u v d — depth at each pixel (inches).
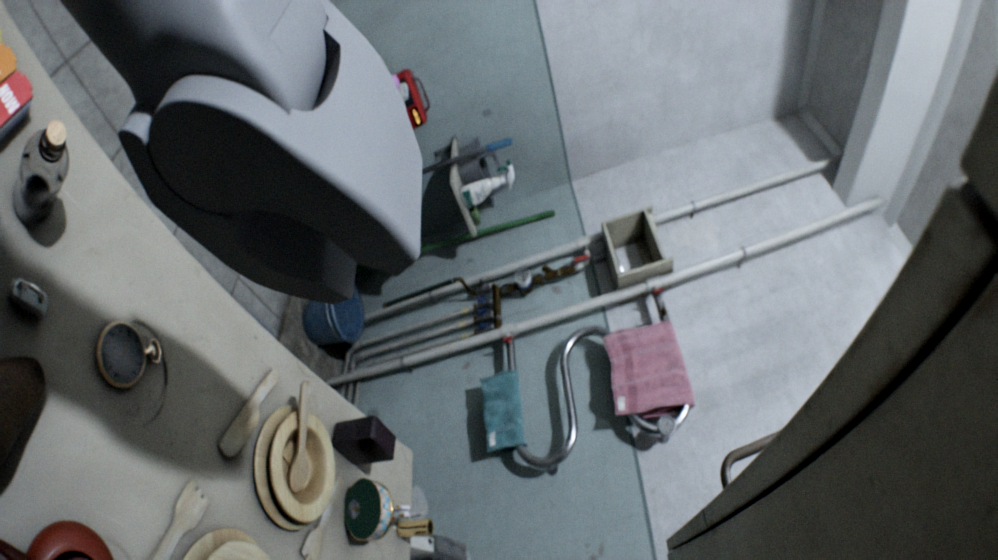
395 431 55.91
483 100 58.50
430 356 57.04
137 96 3.05
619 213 62.81
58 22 18.85
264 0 3.48
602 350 51.12
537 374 52.84
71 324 6.71
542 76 56.30
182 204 3.95
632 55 54.10
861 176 41.06
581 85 57.66
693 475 38.34
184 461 10.15
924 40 23.52
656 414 41.86
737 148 60.75
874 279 38.55
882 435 2.36
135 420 8.54
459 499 47.00
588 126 63.04
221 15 2.96
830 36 44.46
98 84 25.47
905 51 26.30
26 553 3.39
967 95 20.39
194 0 2.72
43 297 5.32
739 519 6.78
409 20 48.39
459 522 45.32
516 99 58.82
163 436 9.52
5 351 4.32
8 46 3.80
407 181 6.35
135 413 8.60
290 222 6.03
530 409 50.44
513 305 60.67
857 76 40.83
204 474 10.88
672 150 66.22
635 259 56.85
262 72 3.48
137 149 3.12
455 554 36.31
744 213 53.38
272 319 53.44
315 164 4.09
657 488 39.27
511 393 48.50
